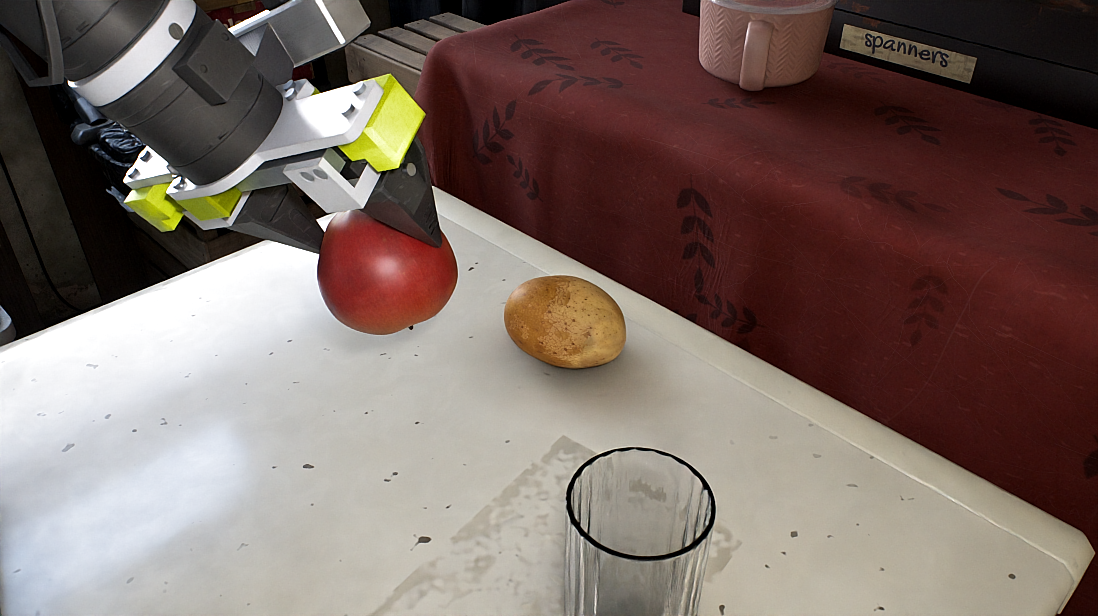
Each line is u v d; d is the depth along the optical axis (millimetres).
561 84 929
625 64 995
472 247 762
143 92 337
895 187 754
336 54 2449
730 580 483
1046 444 678
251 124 363
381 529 511
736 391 609
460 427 579
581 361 596
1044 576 486
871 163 792
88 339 657
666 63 998
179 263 1937
